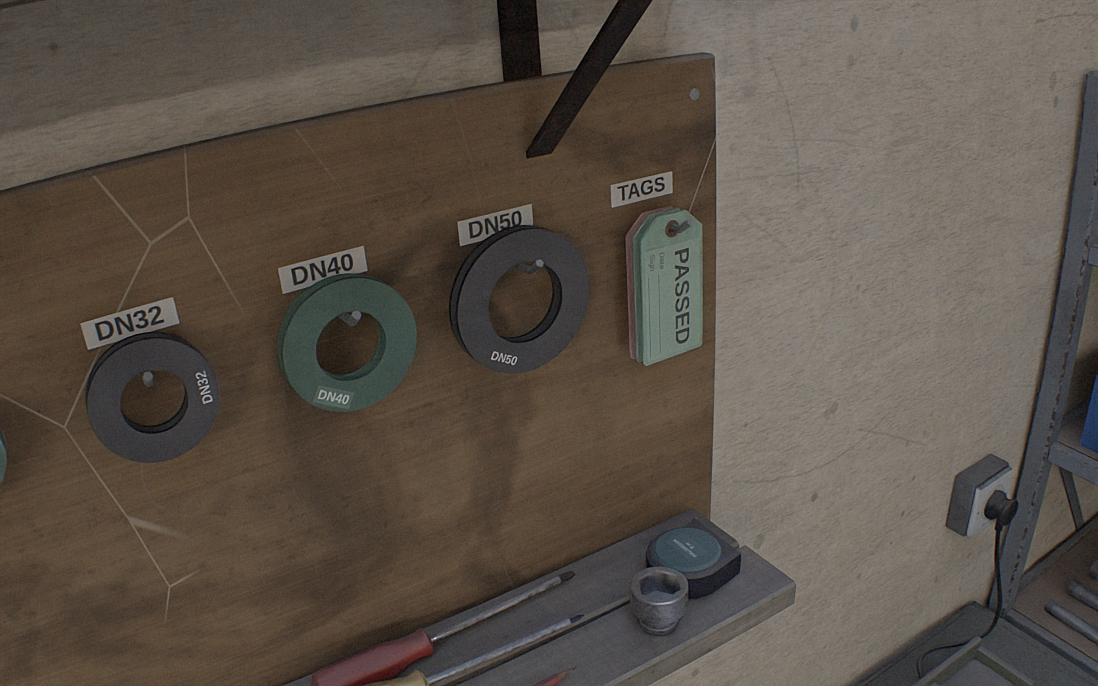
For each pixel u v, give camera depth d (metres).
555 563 0.787
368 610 0.698
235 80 0.523
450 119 0.587
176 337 0.518
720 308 0.807
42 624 0.556
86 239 0.492
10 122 0.462
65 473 0.532
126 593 0.583
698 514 0.836
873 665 1.254
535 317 0.681
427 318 0.633
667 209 0.686
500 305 0.661
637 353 0.709
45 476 0.526
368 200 0.578
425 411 0.660
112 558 0.569
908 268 0.941
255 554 0.627
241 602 0.634
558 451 0.741
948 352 1.046
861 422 0.994
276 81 0.537
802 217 0.823
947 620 1.319
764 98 0.747
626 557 0.789
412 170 0.587
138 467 0.558
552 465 0.743
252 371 0.578
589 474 0.769
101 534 0.559
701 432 0.825
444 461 0.685
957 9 0.842
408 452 0.665
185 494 0.582
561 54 0.633
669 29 0.672
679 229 0.659
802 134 0.786
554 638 0.713
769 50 0.731
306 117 0.556
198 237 0.528
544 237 0.617
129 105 0.495
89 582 0.565
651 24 0.663
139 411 0.546
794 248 0.832
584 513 0.783
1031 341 1.163
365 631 0.704
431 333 0.639
